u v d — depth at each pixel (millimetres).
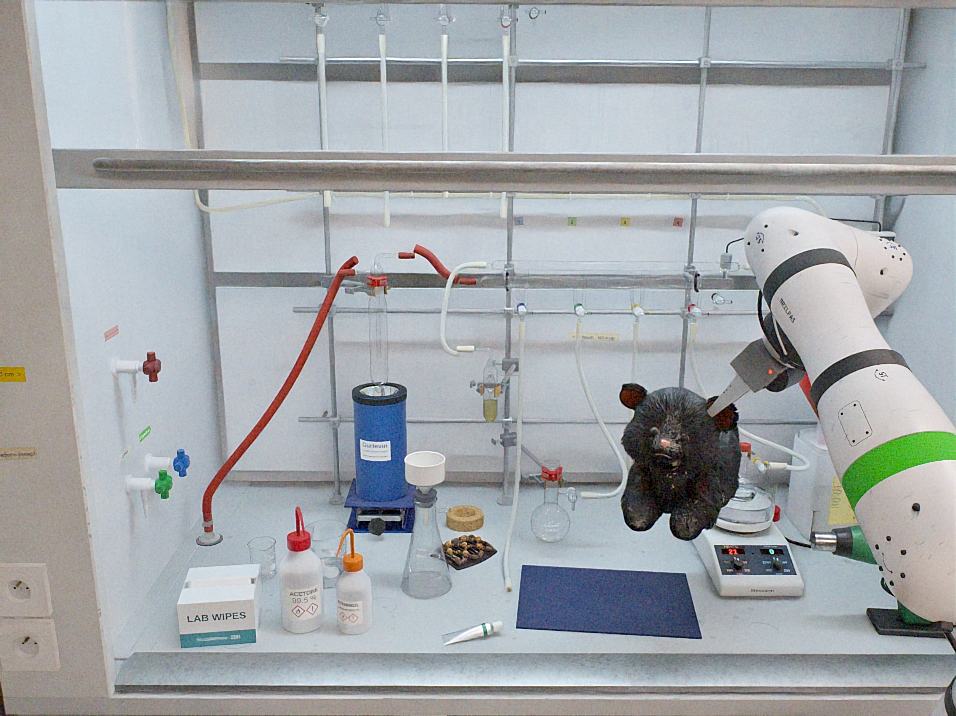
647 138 1920
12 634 1333
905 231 1920
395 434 1897
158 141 1725
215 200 1950
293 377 1869
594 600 1659
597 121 1909
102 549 1475
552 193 1899
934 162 1240
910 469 836
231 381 2065
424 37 1860
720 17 1853
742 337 2045
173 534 1823
